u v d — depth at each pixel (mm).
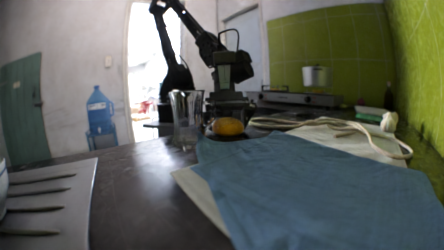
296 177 167
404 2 158
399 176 93
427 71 153
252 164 210
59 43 942
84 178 153
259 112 877
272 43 1516
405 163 128
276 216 111
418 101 253
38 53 754
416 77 256
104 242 74
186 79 524
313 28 1115
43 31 723
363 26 740
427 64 144
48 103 994
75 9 936
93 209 107
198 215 123
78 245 58
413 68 276
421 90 219
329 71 795
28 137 800
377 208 80
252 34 1796
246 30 1858
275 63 1545
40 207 67
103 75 1400
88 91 1318
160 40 528
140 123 4639
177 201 141
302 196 130
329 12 938
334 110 704
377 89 787
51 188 104
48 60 894
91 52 1247
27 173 110
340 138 287
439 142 94
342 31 908
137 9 3482
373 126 357
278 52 1485
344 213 93
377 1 536
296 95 883
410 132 250
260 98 1098
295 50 1326
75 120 1256
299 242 80
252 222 109
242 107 378
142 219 111
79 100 1261
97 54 1300
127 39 1548
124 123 1648
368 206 88
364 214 82
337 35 957
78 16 1000
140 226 102
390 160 154
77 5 933
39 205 71
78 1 919
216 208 131
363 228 69
